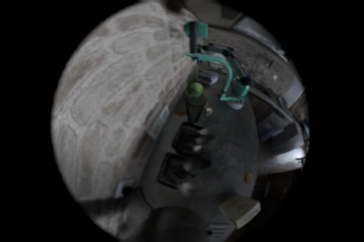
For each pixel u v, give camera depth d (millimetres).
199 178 285
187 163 218
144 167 317
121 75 120
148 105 262
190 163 213
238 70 298
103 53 52
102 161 119
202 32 146
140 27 72
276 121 621
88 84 59
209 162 184
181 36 241
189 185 177
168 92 375
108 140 138
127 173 216
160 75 262
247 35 243
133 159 251
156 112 330
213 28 441
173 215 151
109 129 138
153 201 234
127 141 205
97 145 104
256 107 721
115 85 118
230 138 362
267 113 661
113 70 95
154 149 361
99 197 78
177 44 247
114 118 144
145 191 258
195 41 170
